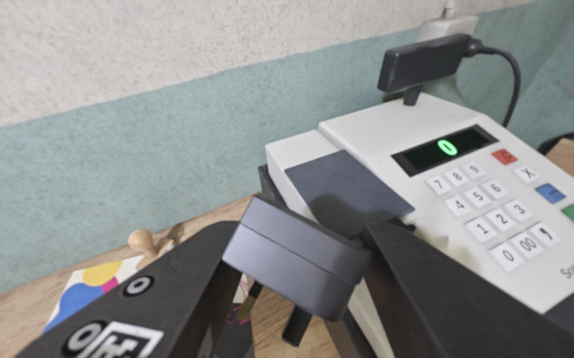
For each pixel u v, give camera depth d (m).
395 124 0.303
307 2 0.291
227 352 0.262
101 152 0.292
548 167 0.249
